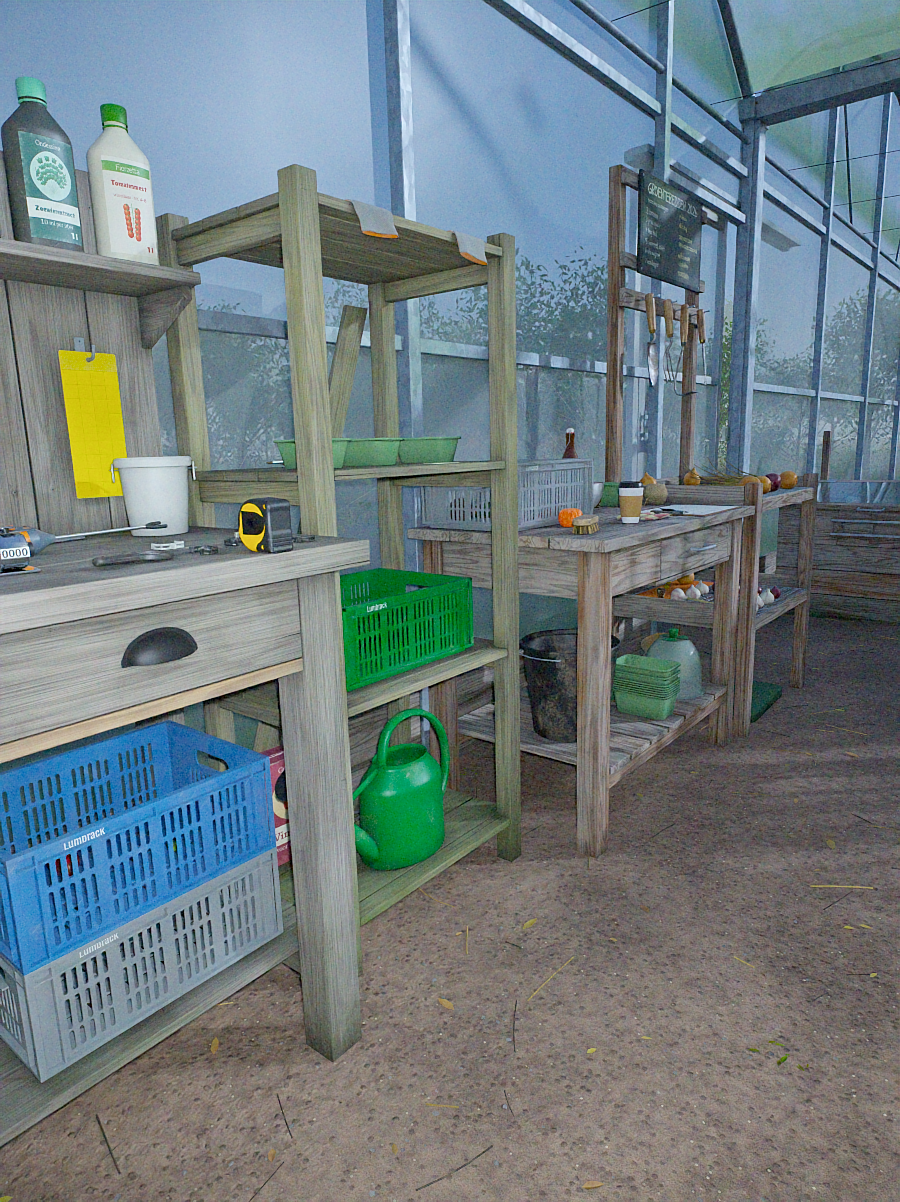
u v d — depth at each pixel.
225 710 1.626
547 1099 1.211
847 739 2.607
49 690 0.867
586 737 1.862
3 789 1.207
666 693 2.192
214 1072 1.282
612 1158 1.108
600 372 3.018
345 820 1.257
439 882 1.821
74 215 1.201
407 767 1.662
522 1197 1.055
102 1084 1.264
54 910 1.110
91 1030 1.094
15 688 0.838
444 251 1.559
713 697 2.431
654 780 2.333
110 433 1.383
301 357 1.252
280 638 1.114
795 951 1.543
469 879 1.829
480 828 1.832
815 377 5.335
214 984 1.203
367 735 2.195
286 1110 1.205
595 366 2.980
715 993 1.432
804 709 2.905
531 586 1.899
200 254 1.388
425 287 1.771
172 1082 1.265
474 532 1.934
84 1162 1.126
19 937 0.967
